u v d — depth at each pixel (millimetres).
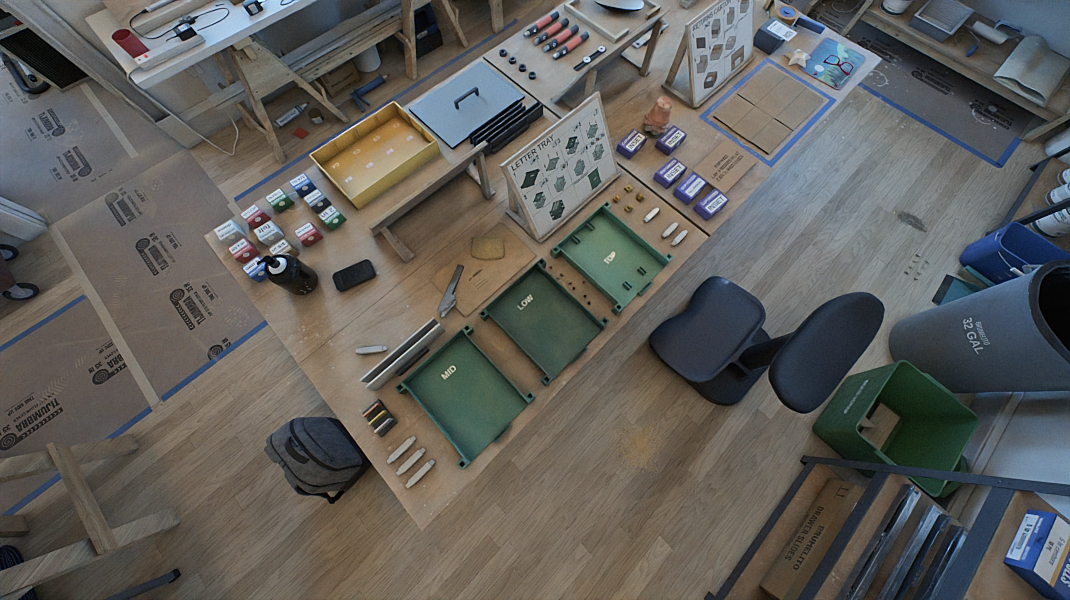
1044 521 984
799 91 1631
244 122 2632
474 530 1770
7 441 1881
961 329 1732
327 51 2460
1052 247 2097
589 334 1230
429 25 2771
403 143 1505
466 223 1383
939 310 1898
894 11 2739
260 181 2456
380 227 1099
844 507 1586
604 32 1735
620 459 1888
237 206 2386
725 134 1549
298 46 2611
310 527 1766
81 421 1919
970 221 2416
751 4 1552
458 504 1807
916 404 1859
